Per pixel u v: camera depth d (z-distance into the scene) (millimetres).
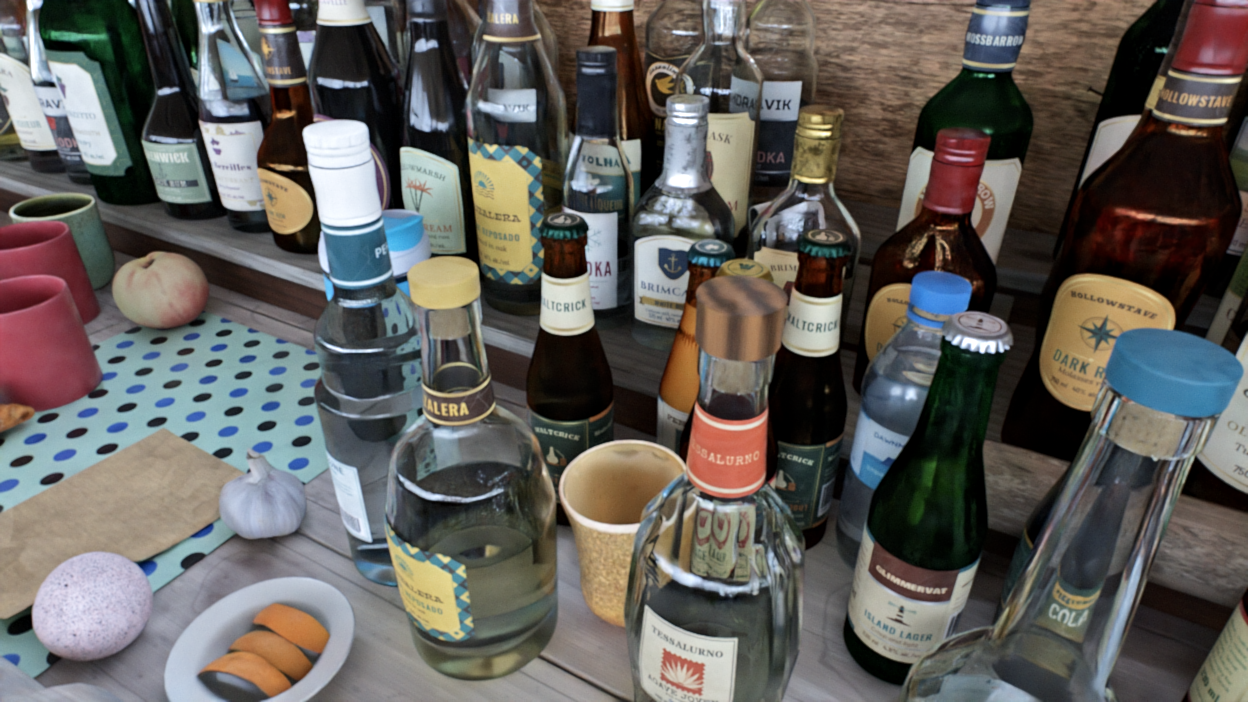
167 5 845
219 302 884
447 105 687
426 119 687
